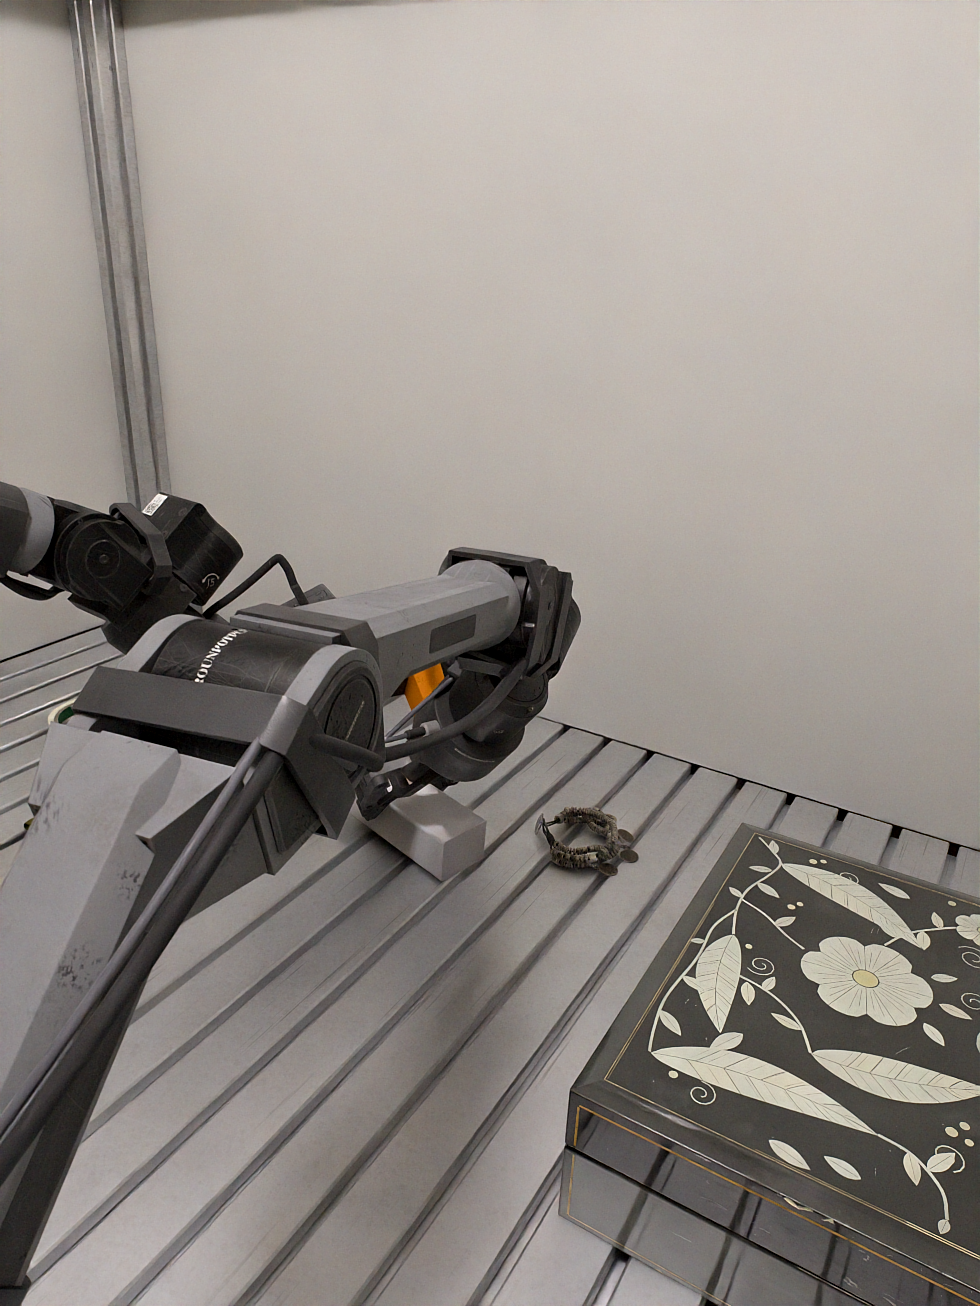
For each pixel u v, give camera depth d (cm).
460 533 101.6
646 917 75.6
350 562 111.2
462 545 102.0
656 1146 45.3
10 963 27.6
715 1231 45.2
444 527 102.4
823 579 82.9
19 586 63.1
